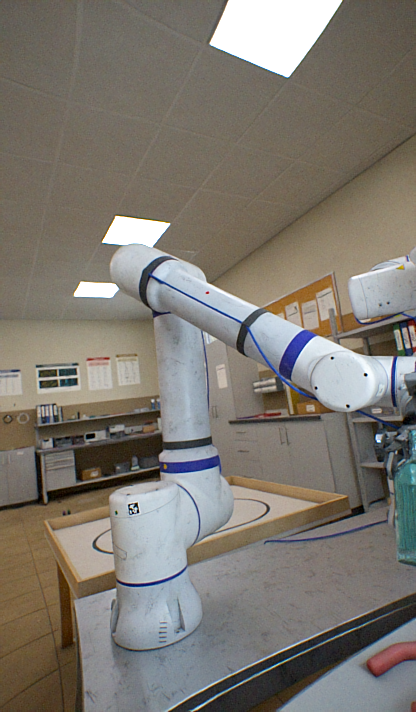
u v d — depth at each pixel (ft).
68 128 8.152
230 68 7.210
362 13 6.767
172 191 11.022
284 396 14.807
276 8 6.350
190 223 13.006
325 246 12.681
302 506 6.188
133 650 2.421
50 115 7.749
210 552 4.554
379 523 4.105
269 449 12.744
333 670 1.451
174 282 2.714
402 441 1.814
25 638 6.718
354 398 1.962
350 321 10.570
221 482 3.339
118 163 9.516
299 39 6.851
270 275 15.204
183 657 2.287
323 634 2.352
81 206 11.182
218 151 9.558
